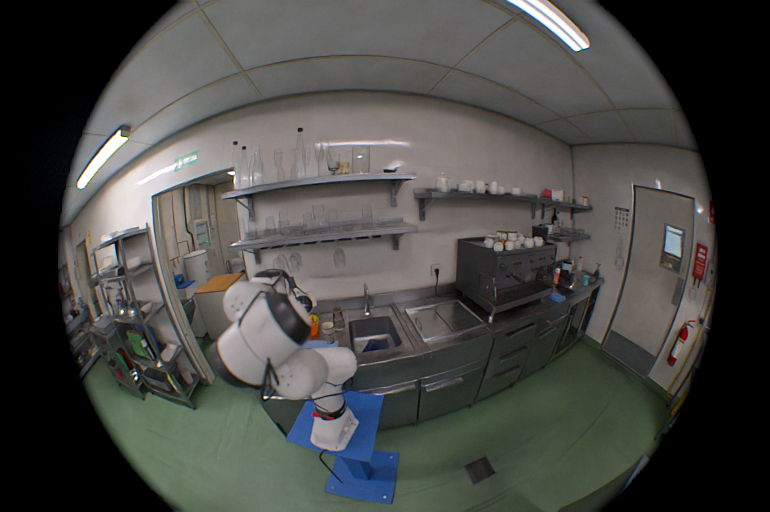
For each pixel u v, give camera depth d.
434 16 0.438
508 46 0.534
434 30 0.540
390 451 1.102
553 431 0.897
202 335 2.236
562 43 0.322
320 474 0.859
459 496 0.647
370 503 0.658
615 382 0.957
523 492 0.499
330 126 1.223
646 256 0.945
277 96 1.039
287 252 1.377
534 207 1.751
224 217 3.725
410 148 1.385
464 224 1.630
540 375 1.562
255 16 0.272
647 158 0.666
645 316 0.904
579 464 0.455
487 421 1.245
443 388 1.208
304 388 0.312
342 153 1.295
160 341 1.195
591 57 0.280
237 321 0.286
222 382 1.550
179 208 2.302
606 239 1.500
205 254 2.676
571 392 1.188
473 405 1.448
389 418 1.186
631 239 1.158
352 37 0.594
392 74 0.988
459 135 1.432
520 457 0.808
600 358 1.389
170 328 1.218
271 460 0.877
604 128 0.917
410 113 1.312
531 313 1.265
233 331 0.268
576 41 0.222
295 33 0.477
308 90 1.069
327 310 1.524
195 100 0.642
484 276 1.392
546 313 1.266
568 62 0.435
